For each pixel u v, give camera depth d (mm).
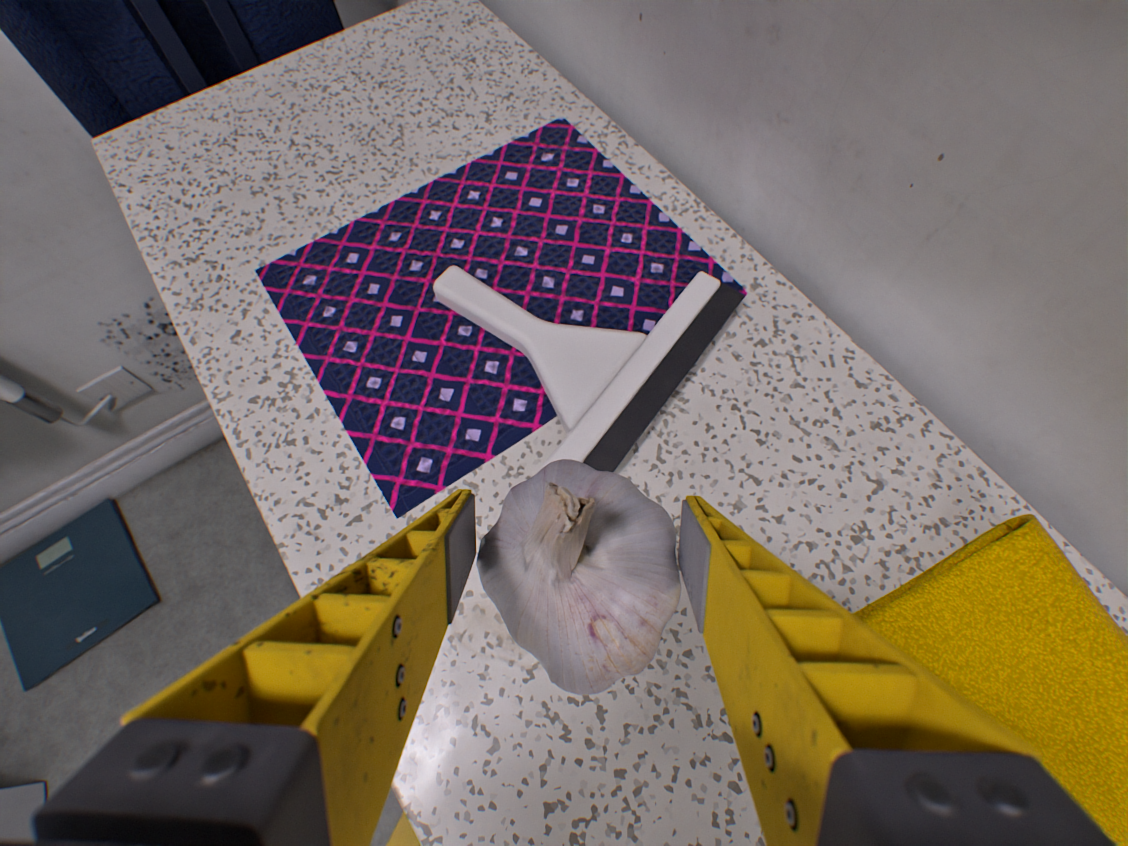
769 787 82
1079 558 329
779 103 367
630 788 289
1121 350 274
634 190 458
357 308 418
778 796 78
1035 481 356
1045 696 289
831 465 358
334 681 72
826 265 408
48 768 1050
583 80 539
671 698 306
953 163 295
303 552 346
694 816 283
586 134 490
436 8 576
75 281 891
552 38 544
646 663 145
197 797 55
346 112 513
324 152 492
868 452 361
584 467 162
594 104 545
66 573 1180
